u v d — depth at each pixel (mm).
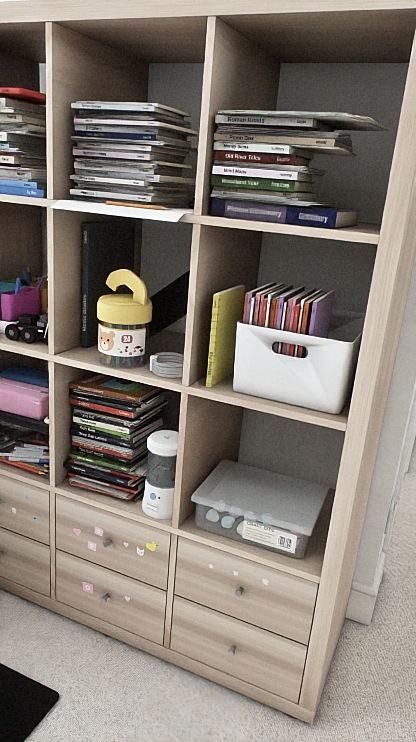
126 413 1356
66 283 1320
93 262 1360
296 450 1586
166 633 1414
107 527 1404
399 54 1148
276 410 1130
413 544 2014
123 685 1367
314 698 1275
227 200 1077
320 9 912
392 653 1528
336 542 1150
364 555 1584
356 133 1313
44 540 1511
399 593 1761
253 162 1047
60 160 1217
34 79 1576
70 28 1156
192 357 1189
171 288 1302
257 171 1035
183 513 1326
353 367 1145
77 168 1226
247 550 1257
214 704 1337
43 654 1435
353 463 1091
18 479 1490
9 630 1501
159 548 1352
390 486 1500
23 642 1466
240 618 1306
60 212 1251
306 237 1422
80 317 1398
